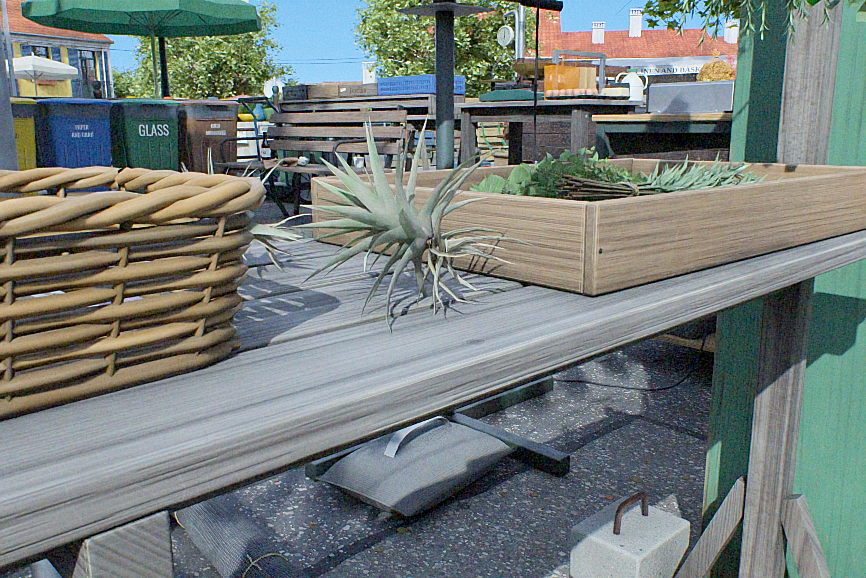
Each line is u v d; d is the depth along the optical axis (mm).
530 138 6357
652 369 2291
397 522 1425
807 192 544
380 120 4956
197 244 269
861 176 605
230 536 1221
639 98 6523
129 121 5853
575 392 2101
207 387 267
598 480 1585
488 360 302
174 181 337
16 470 204
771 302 930
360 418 261
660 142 2470
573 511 1460
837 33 860
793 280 503
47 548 195
